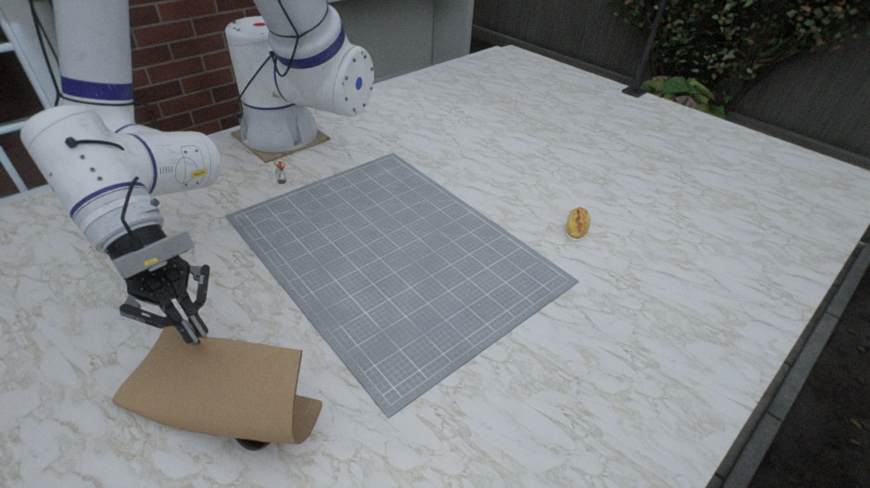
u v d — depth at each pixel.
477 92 1.568
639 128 1.407
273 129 1.192
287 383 0.579
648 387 0.738
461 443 0.661
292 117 1.202
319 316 0.822
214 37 2.066
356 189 1.117
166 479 0.613
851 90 2.097
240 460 0.634
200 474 0.619
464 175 1.183
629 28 2.687
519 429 0.679
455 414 0.694
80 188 0.622
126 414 0.678
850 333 1.821
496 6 3.280
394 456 0.644
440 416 0.691
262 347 0.603
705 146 1.336
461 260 0.941
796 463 1.429
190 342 0.655
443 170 1.197
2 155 1.850
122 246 0.633
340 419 0.682
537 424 0.686
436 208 1.070
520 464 0.641
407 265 0.926
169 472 0.619
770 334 0.827
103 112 0.766
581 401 0.716
